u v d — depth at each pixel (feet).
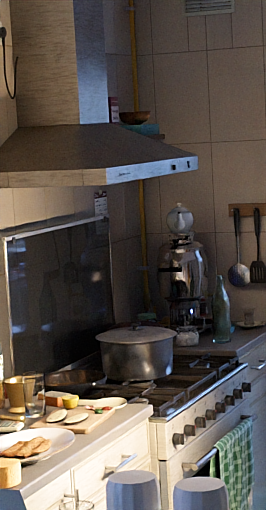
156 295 18.221
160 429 13.048
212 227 17.757
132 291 17.687
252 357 16.618
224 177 17.596
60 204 15.497
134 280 17.761
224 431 14.803
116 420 12.419
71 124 14.162
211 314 17.120
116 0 17.232
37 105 14.294
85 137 13.750
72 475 11.310
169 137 17.840
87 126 14.189
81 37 14.168
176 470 13.258
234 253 17.679
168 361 14.459
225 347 16.029
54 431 11.766
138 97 17.955
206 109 17.575
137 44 17.853
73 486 11.329
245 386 15.480
